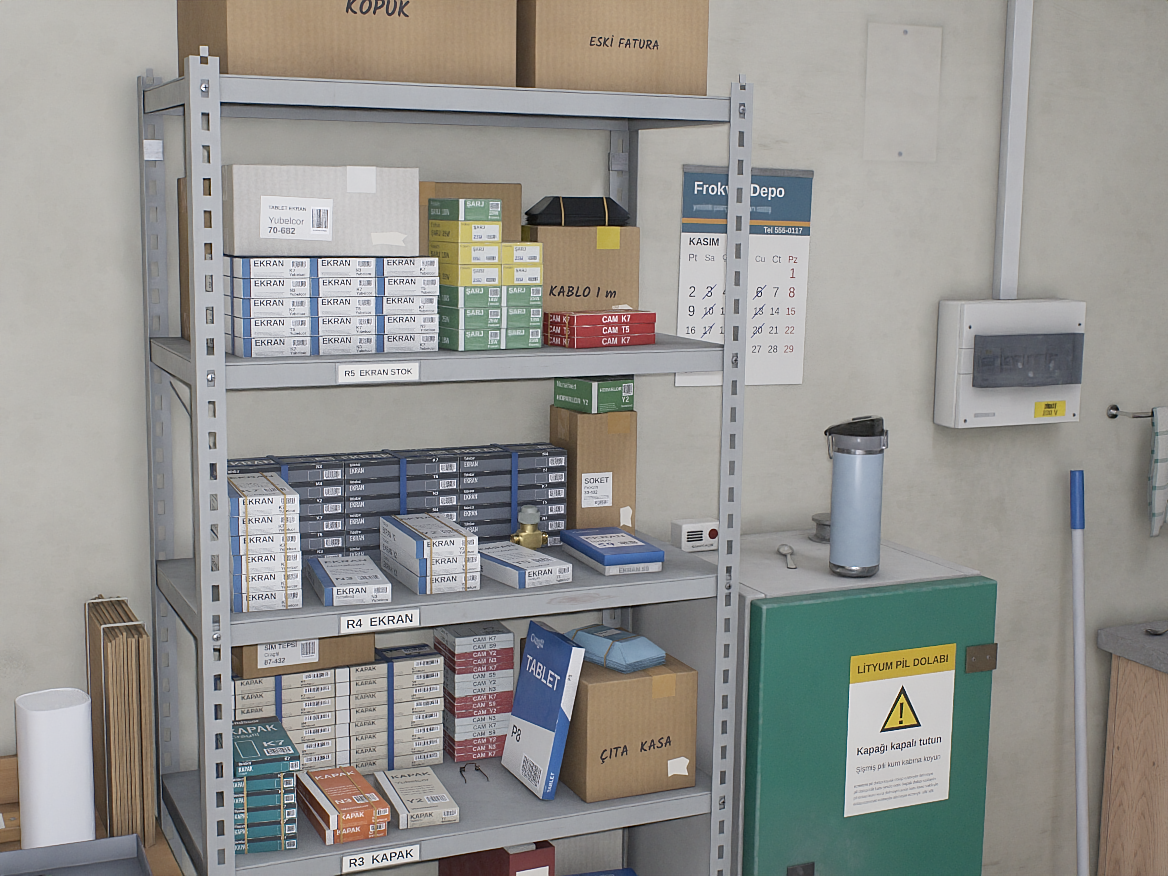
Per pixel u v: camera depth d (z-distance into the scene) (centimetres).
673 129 267.7
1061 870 329.2
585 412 252.5
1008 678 315.8
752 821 241.8
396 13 207.5
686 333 274.0
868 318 289.6
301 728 240.4
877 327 290.7
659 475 276.1
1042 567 315.3
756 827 241.0
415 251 215.5
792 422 286.0
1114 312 313.6
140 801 219.5
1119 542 322.9
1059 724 323.2
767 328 280.6
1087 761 327.9
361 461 238.5
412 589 223.5
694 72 225.4
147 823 219.3
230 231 210.1
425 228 236.3
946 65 288.8
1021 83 293.1
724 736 240.2
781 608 237.0
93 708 230.6
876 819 250.2
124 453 237.5
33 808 212.4
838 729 244.6
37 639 236.1
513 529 249.8
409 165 249.5
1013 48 291.4
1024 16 291.3
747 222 229.1
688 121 242.8
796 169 278.8
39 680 237.1
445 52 211.2
